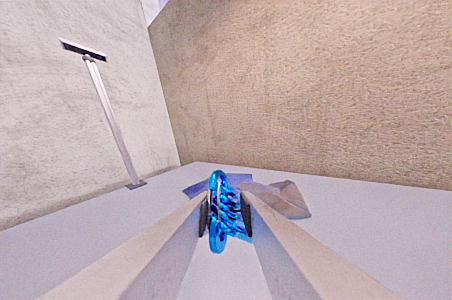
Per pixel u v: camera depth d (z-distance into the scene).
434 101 0.301
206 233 0.222
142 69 0.774
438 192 0.298
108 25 0.627
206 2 0.532
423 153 0.334
